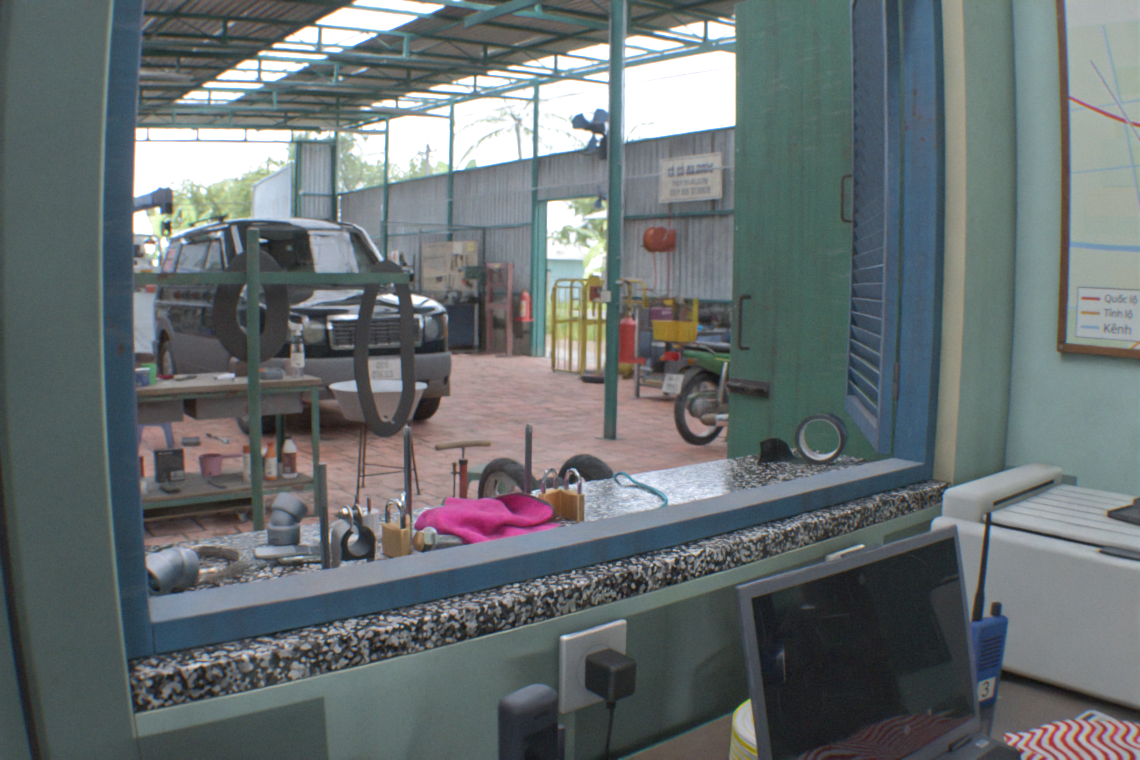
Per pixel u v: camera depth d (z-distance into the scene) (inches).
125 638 25.58
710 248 477.99
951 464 53.71
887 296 54.91
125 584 25.51
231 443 265.56
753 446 97.95
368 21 422.93
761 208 95.12
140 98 528.53
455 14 414.54
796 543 43.82
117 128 24.14
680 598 38.81
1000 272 55.65
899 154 53.83
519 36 467.52
